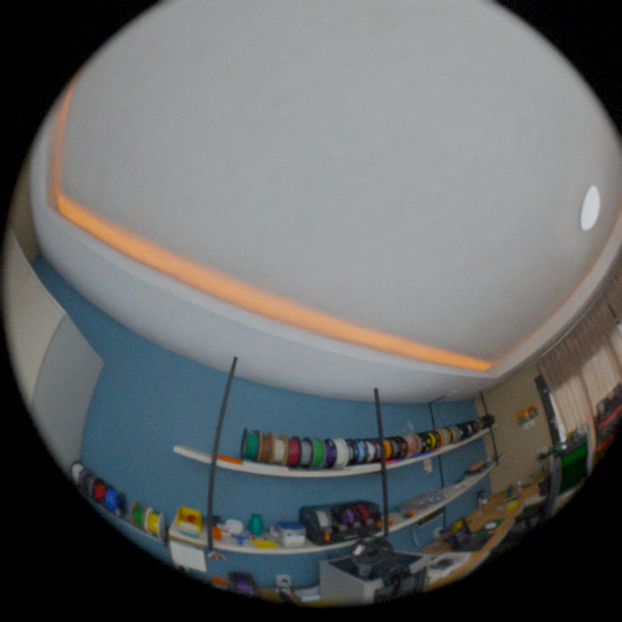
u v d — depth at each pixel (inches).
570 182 15.44
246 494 22.99
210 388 37.64
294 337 31.76
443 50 9.31
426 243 28.35
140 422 21.83
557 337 44.65
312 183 22.94
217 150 19.15
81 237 16.84
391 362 38.37
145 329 32.36
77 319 22.29
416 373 42.12
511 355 60.60
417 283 33.71
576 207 18.25
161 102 12.52
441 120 16.46
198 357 38.05
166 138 16.45
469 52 8.13
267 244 28.63
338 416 48.35
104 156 14.21
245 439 27.54
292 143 19.55
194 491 17.74
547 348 50.38
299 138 19.18
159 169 19.19
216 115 16.05
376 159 20.79
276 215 25.68
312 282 33.49
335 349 34.13
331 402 50.79
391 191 23.41
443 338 46.55
